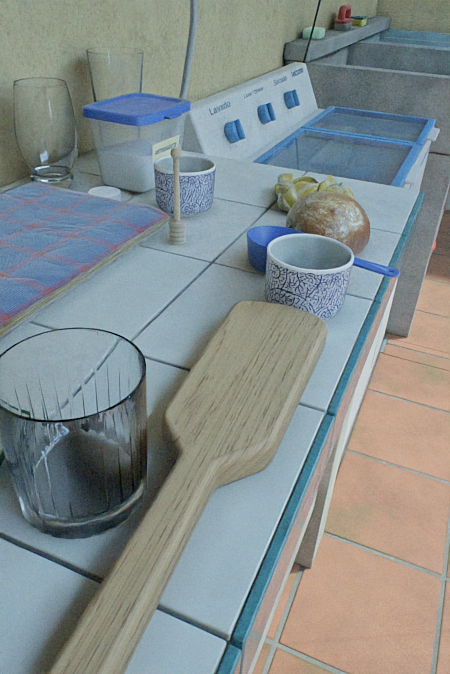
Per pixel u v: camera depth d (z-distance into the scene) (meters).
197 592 0.299
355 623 1.166
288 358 0.436
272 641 1.130
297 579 1.246
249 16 1.445
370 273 0.621
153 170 0.794
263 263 0.595
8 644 0.273
